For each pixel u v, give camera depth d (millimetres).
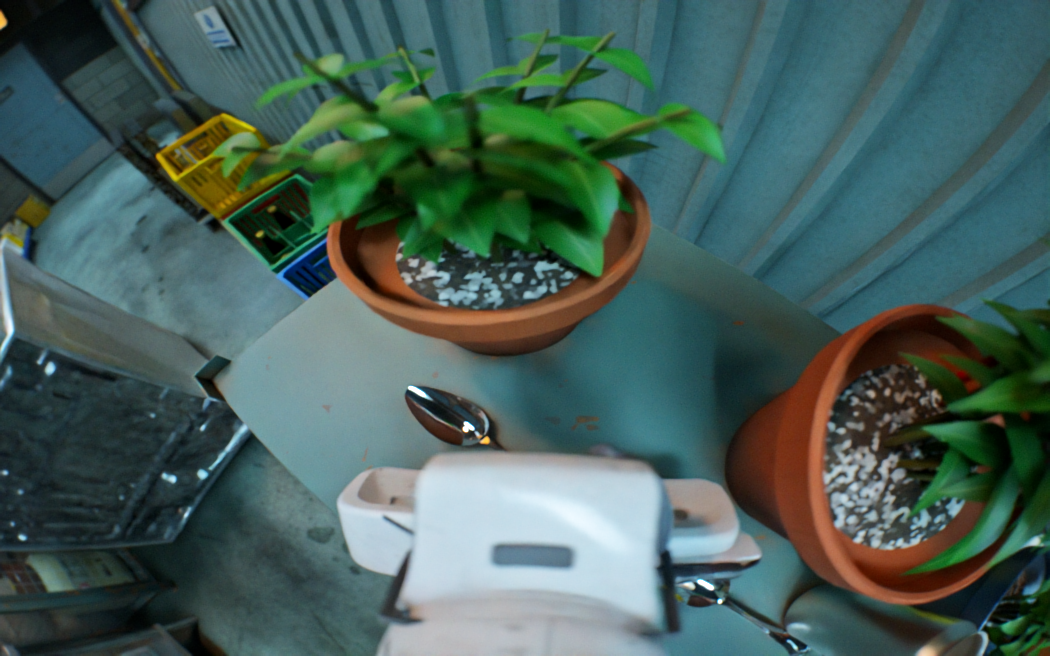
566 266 241
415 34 356
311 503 1043
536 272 239
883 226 259
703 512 182
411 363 325
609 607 93
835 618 166
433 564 100
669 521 123
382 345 333
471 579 98
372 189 157
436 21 312
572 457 116
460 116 97
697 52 222
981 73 84
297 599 905
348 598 914
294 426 307
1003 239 171
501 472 106
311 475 289
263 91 776
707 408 299
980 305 225
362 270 232
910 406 171
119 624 709
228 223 1059
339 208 152
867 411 173
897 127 174
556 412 304
